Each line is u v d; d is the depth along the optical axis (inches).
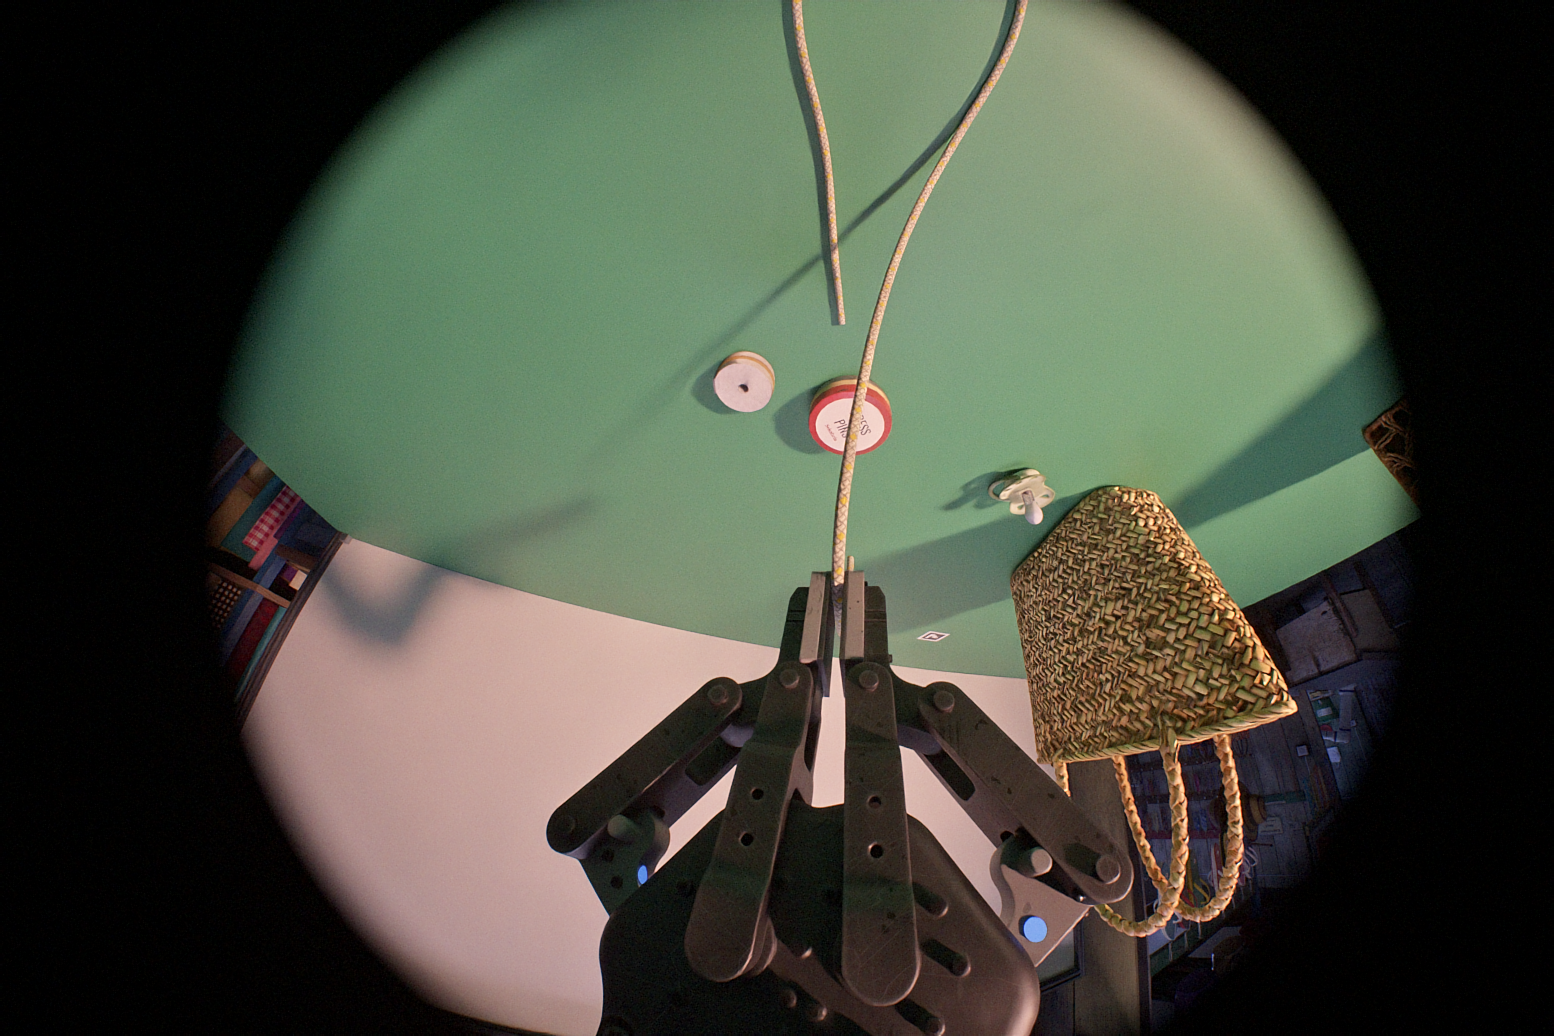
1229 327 6.79
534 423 11.81
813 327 8.82
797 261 7.48
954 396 10.13
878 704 3.34
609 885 2.41
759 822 2.46
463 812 17.34
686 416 11.44
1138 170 4.82
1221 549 15.03
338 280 6.59
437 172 5.13
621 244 7.12
